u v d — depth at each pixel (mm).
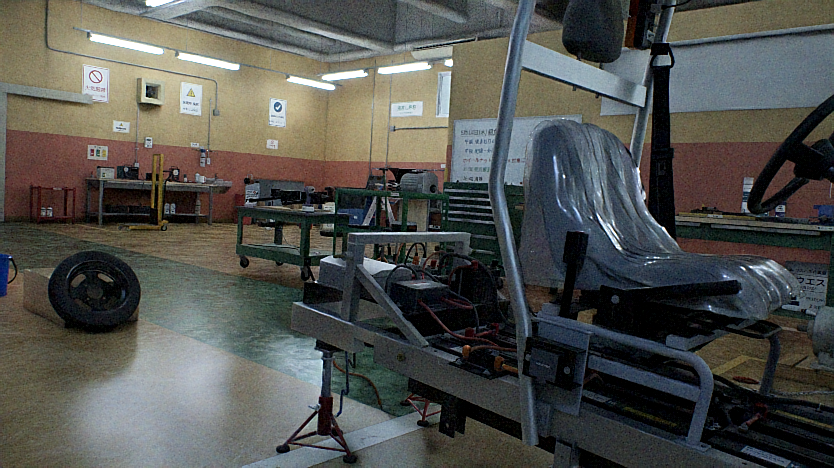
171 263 6505
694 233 4550
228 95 13262
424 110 13136
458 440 2242
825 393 3100
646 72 2002
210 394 2574
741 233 4343
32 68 10584
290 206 5961
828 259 5495
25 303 3972
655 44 1952
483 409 1696
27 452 1946
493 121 7826
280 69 14147
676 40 6358
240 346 3354
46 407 2327
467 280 2140
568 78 1655
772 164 1311
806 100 5596
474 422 2430
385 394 2700
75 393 2493
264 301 4689
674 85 6361
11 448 1967
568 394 1469
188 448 2043
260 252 6199
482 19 11992
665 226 1906
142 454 1979
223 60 12079
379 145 14017
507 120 1486
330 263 2126
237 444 2097
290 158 14531
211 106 13000
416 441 2211
